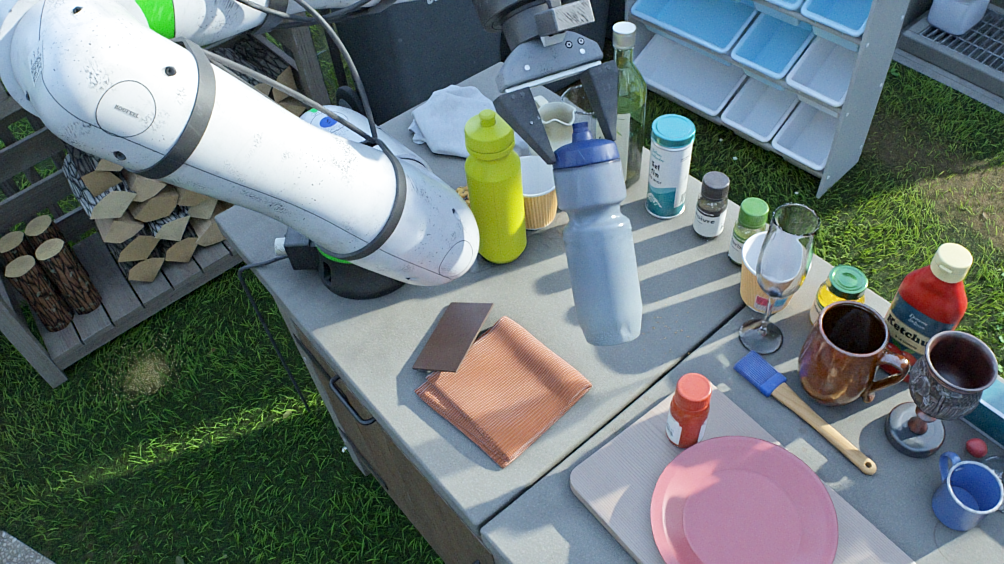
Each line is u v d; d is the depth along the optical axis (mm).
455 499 844
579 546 797
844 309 848
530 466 864
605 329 781
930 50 2747
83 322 2077
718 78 2660
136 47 493
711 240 1080
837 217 2252
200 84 537
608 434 885
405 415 922
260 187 616
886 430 849
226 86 566
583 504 829
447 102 1286
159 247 2161
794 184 2387
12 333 1864
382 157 738
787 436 864
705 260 1055
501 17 752
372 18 2132
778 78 2194
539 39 752
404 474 1264
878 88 2189
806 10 1993
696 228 1075
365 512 1722
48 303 1990
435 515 1245
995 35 2807
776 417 882
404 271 801
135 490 1819
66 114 474
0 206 2068
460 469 868
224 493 1802
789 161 2433
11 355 2142
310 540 1709
